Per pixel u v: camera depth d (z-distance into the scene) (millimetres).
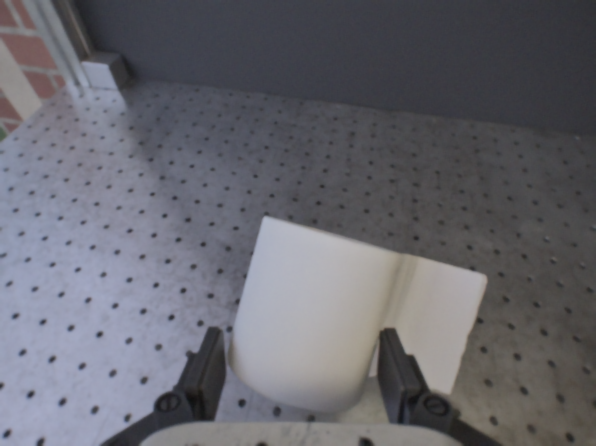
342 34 411
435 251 333
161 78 509
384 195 377
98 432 238
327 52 431
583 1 342
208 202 367
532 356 274
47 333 279
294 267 151
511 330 286
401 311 216
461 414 248
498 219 359
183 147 421
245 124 450
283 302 152
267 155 414
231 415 246
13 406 247
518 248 337
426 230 349
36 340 276
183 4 421
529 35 374
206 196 373
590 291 314
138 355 270
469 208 367
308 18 405
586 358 273
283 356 149
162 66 493
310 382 148
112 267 318
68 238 337
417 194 379
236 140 430
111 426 240
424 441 99
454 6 367
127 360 268
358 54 426
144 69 503
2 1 542
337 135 439
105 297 299
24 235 338
